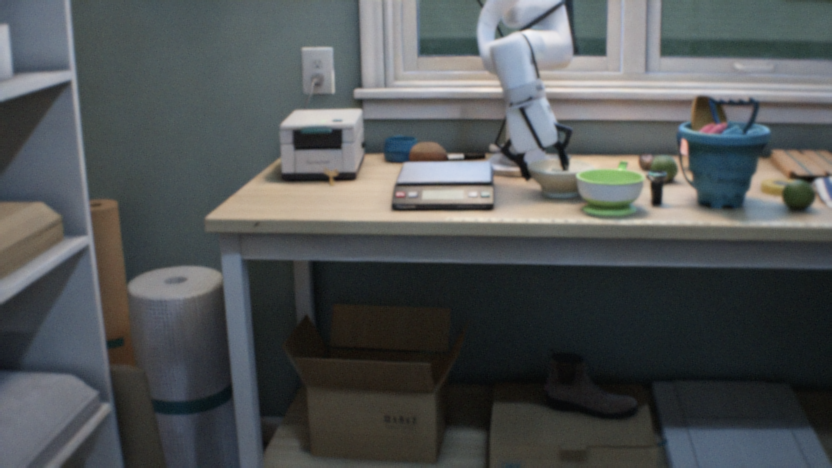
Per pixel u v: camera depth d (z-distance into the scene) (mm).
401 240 2010
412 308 2537
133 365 2760
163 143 2688
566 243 1968
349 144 2276
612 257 1965
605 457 2179
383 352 2515
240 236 2051
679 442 2333
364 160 2523
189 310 2377
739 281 2599
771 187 2096
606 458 2180
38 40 1869
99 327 2035
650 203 2045
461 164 2208
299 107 2611
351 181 2295
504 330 2723
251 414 2165
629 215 1956
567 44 2304
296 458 2370
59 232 1927
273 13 2546
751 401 2529
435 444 2315
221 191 2708
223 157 2678
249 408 2162
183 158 2693
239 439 2188
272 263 2751
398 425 2315
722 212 1965
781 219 1906
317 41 2554
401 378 2243
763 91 2440
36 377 1941
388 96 2533
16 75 1838
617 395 2326
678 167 2378
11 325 2062
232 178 2693
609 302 2662
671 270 2614
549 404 2355
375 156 2569
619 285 2644
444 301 2720
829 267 1914
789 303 2599
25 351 2077
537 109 2056
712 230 1883
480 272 2683
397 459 2343
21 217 1795
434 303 2725
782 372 2658
